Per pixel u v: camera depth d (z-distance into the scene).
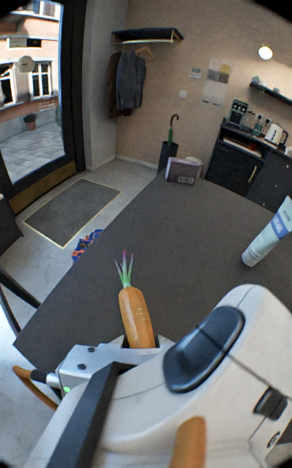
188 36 0.753
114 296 0.199
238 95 1.053
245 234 0.307
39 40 0.467
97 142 1.759
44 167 1.381
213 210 0.344
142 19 0.690
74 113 1.313
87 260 0.228
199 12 0.479
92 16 0.504
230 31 0.550
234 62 0.806
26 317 0.788
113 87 1.154
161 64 1.105
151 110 1.580
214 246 0.274
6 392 0.111
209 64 0.926
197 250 0.263
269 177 1.139
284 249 0.295
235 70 0.868
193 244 0.271
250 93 0.975
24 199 1.323
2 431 0.064
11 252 1.063
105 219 1.413
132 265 0.232
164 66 1.114
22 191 1.260
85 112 1.385
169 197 0.353
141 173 2.045
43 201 1.498
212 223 0.314
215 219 0.324
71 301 0.186
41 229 1.251
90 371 0.078
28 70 0.619
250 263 0.246
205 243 0.276
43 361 0.131
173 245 0.264
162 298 0.204
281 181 1.094
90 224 1.355
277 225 0.189
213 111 1.305
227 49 0.726
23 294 0.404
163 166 1.826
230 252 0.269
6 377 0.126
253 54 0.646
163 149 1.681
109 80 1.072
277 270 0.253
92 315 0.179
